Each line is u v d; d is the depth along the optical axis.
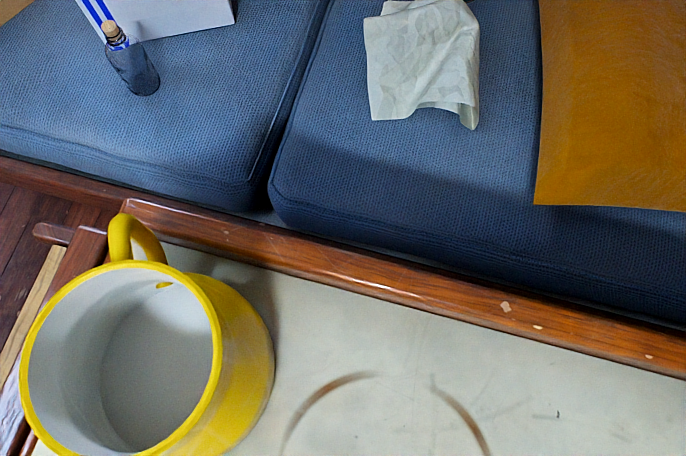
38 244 1.060
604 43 0.507
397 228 0.563
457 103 0.549
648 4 0.508
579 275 0.548
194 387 0.274
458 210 0.555
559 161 0.500
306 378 0.280
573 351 0.284
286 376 0.280
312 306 0.293
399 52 0.557
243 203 0.615
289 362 0.283
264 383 0.252
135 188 0.682
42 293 0.320
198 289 0.207
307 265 0.279
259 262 0.290
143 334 0.283
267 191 0.594
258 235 0.284
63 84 0.608
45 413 0.198
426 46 0.559
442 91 0.543
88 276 0.209
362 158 0.573
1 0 0.614
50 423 0.197
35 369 0.202
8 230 1.070
